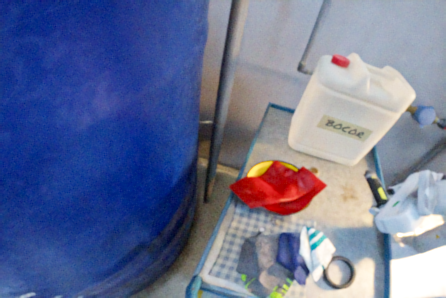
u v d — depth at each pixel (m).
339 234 0.574
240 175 0.661
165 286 1.017
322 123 0.664
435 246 0.547
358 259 0.518
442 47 0.614
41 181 0.193
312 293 0.445
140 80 0.251
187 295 0.327
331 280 0.458
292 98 1.077
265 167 0.661
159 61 0.275
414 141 0.990
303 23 0.778
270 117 0.940
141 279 0.775
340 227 0.592
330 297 0.437
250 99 1.165
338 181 0.725
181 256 1.160
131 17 0.188
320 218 0.609
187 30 0.313
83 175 0.245
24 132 0.152
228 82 0.692
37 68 0.134
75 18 0.137
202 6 0.341
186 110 0.464
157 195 0.484
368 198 0.684
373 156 0.848
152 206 0.485
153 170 0.411
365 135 0.642
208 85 1.178
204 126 1.440
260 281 0.401
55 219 0.236
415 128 0.935
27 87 0.135
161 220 0.588
